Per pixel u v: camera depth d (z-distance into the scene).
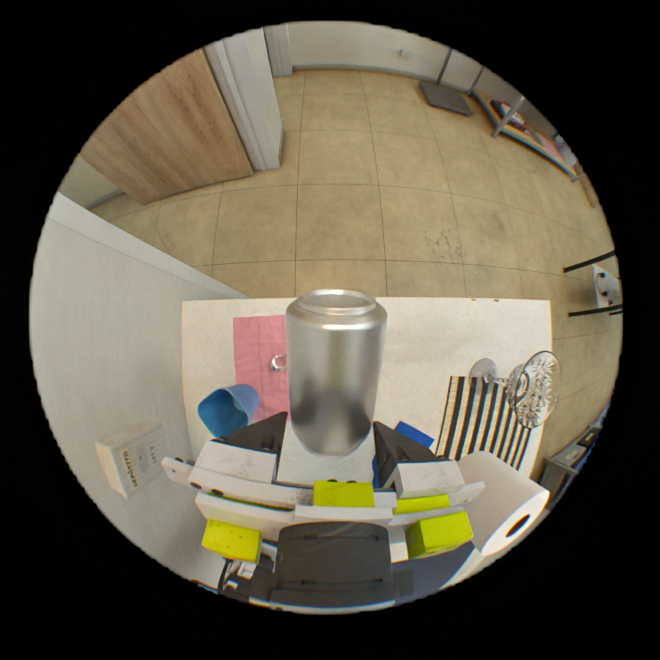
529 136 1.151
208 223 1.240
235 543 0.084
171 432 0.334
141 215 1.252
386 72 1.335
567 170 1.168
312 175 1.259
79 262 0.164
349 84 1.331
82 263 0.169
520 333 0.395
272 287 1.212
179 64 0.334
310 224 1.236
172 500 0.280
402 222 1.237
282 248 1.227
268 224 1.237
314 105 1.308
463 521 0.083
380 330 0.144
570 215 1.262
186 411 0.387
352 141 1.279
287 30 0.756
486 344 0.394
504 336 0.395
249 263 1.221
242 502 0.099
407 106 1.312
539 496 0.176
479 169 1.271
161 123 0.661
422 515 0.094
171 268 0.364
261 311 0.400
